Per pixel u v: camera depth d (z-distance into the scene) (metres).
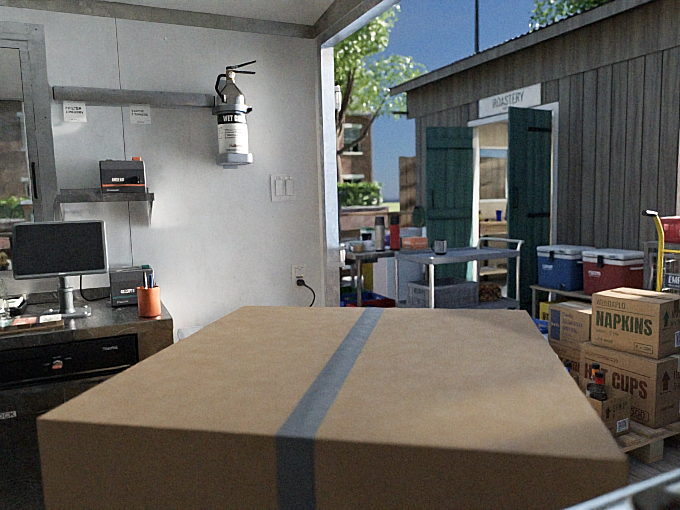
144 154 1.988
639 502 0.523
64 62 1.853
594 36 4.493
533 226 4.958
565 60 4.782
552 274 4.601
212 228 2.118
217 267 2.140
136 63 1.950
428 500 0.742
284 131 2.209
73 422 0.854
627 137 4.291
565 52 4.776
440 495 0.738
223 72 2.084
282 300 2.270
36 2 1.801
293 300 2.291
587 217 4.695
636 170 4.239
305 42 2.213
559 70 4.851
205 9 2.007
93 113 1.905
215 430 0.804
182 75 2.021
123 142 1.955
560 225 4.977
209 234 2.116
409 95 7.155
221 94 1.986
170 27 1.988
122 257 1.987
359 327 1.406
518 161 4.780
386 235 4.398
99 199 1.740
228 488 0.807
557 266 4.543
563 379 0.979
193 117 2.051
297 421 0.822
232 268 2.166
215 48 2.063
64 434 0.860
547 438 0.747
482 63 5.770
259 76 2.145
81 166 1.904
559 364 1.066
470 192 6.080
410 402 0.891
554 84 4.926
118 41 1.919
